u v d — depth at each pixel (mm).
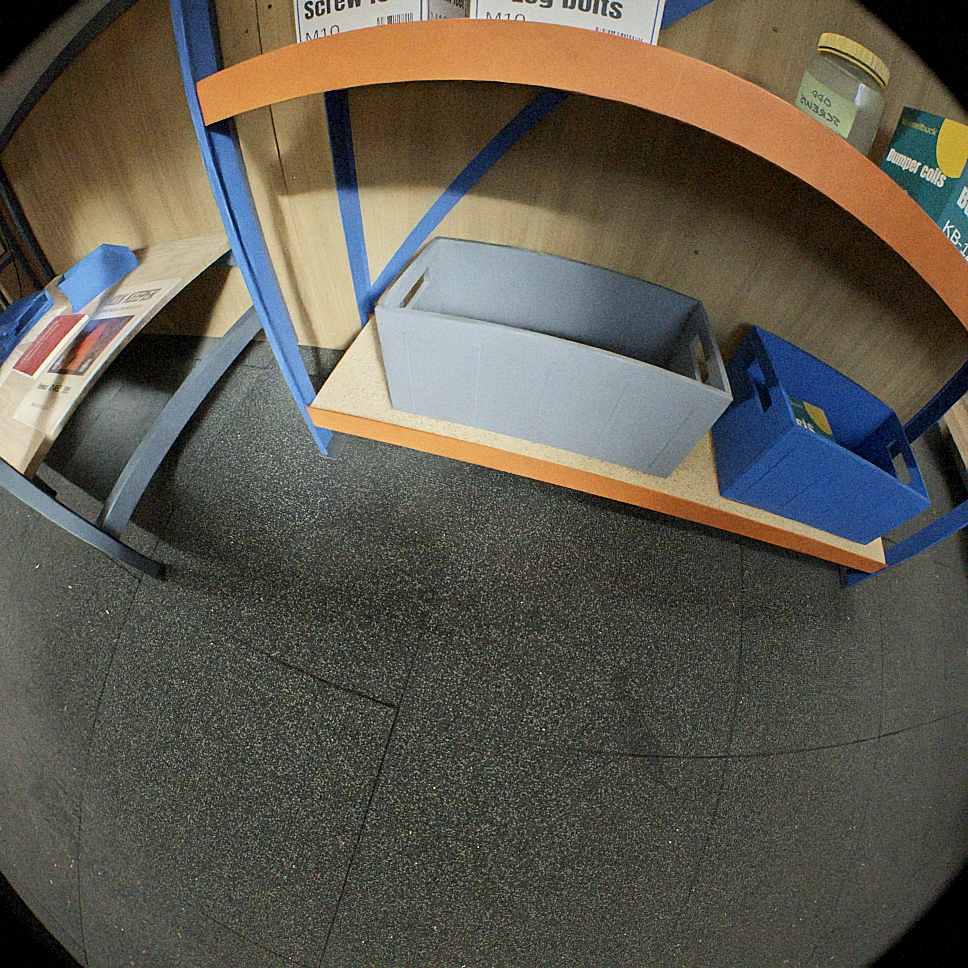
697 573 516
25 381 304
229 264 512
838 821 255
